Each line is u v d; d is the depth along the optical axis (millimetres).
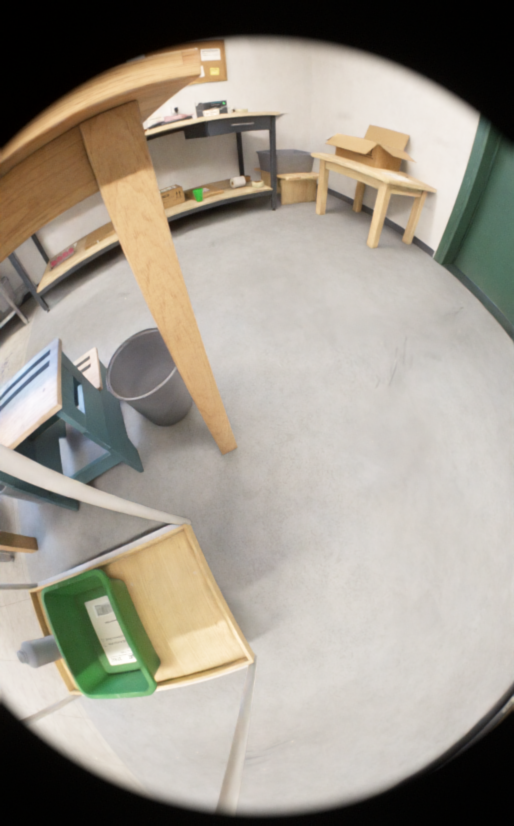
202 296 1206
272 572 698
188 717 470
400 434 852
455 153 620
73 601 511
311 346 1029
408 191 1015
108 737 359
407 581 644
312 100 1084
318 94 976
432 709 384
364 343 1029
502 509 683
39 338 1253
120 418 837
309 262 1301
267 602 660
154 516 438
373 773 263
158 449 877
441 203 1019
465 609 555
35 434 642
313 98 1054
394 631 577
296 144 1584
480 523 680
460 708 339
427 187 938
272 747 406
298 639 603
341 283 1210
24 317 1305
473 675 406
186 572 574
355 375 962
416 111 561
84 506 796
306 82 875
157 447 881
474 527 679
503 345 1036
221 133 942
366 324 1077
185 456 862
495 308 1188
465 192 781
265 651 592
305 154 1343
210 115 804
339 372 970
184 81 66
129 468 852
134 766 290
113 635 484
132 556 590
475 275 1240
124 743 359
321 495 786
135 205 177
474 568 615
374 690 486
